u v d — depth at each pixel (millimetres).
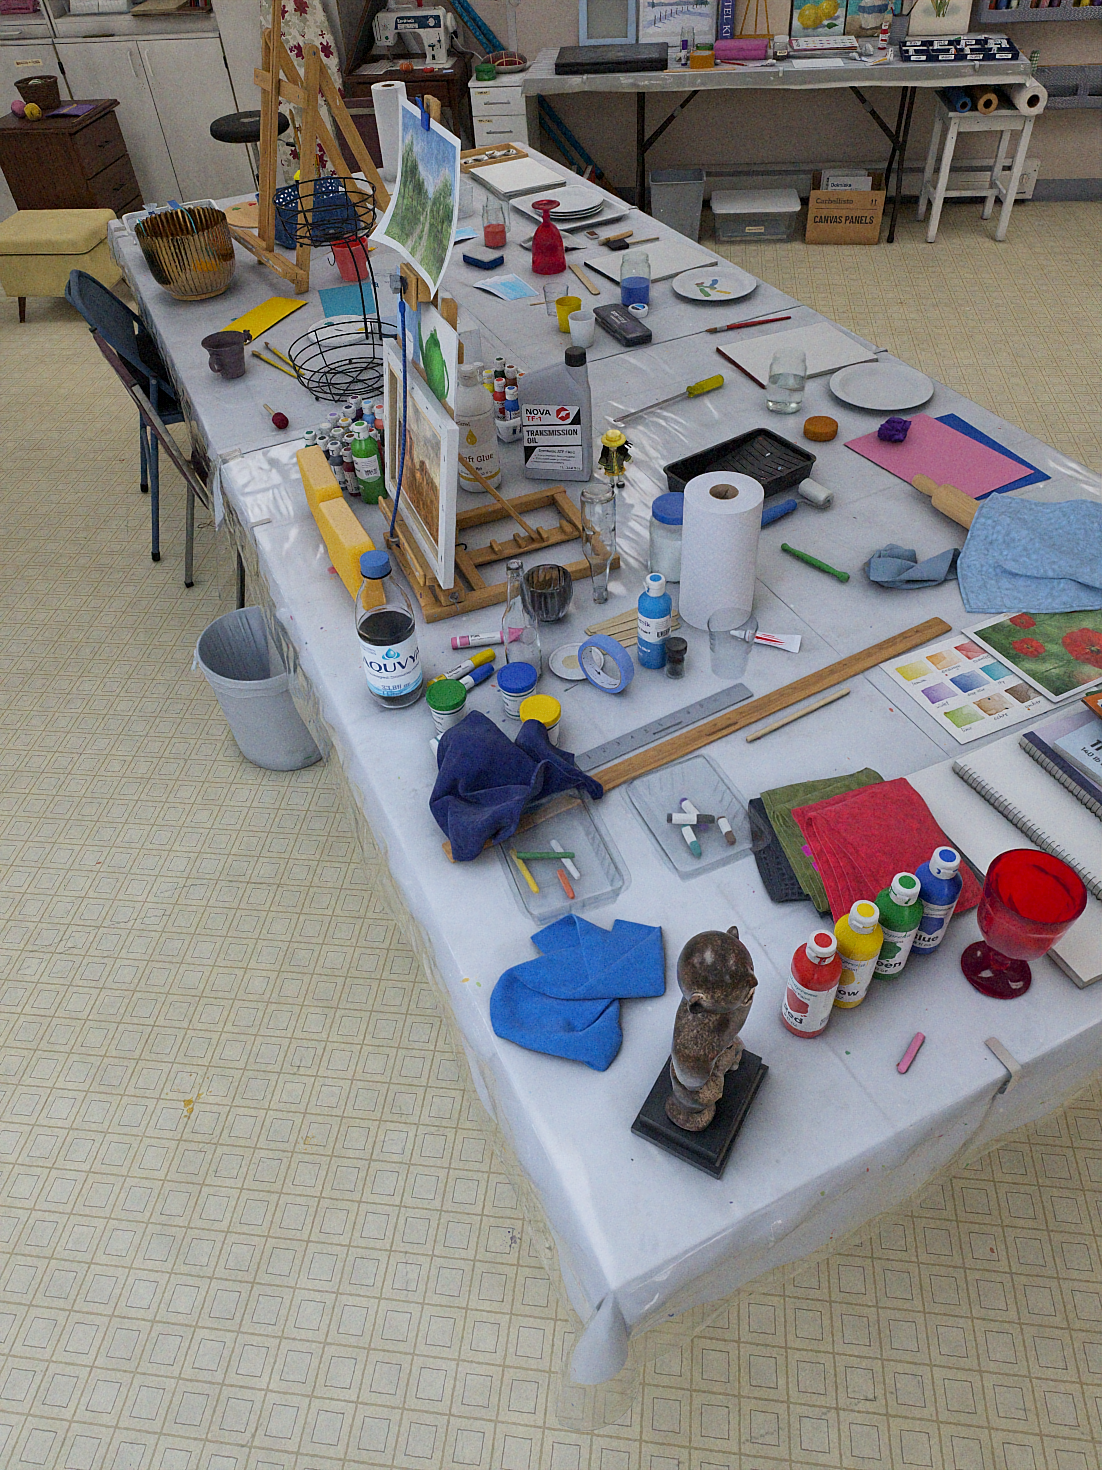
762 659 1613
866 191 4621
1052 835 1290
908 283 4434
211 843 2342
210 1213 1743
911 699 1529
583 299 2686
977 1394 1498
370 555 1420
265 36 2661
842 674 1569
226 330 2651
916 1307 1584
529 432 1968
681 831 1370
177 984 2075
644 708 1546
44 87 4572
